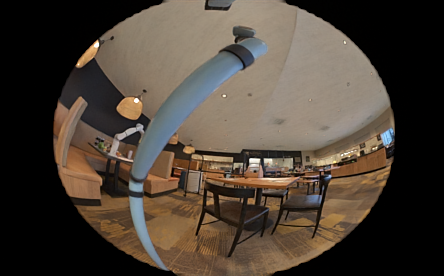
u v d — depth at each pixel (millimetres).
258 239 364
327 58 555
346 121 2144
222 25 452
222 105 2321
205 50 925
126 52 487
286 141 5436
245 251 199
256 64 1129
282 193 1009
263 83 1513
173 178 1980
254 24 376
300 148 6831
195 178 2295
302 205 457
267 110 2862
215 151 7894
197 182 2281
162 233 317
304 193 1691
